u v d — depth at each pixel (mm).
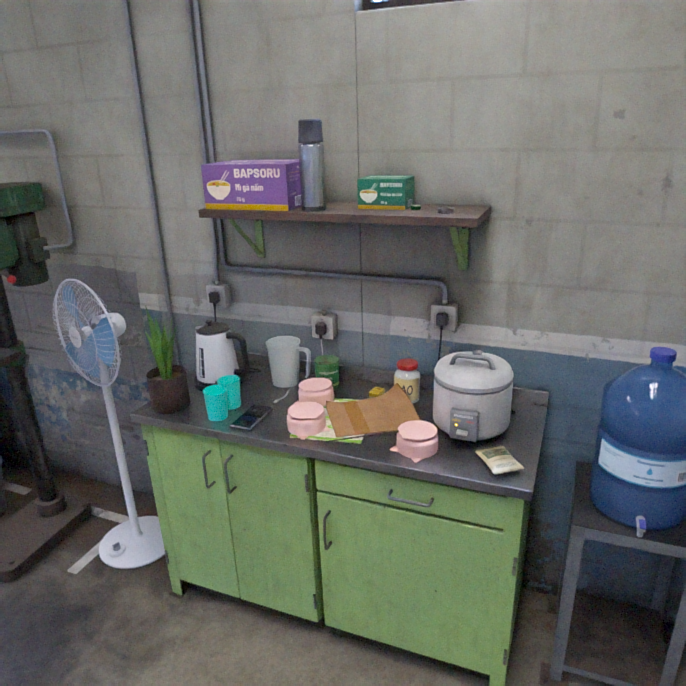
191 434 1894
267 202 1792
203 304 2304
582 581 2094
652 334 1707
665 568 1917
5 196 2178
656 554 1947
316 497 1842
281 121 1912
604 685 1814
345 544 1808
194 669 1922
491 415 1637
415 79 1708
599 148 1589
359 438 1735
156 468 2018
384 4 1721
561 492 2001
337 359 2052
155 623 2107
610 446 1564
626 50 1486
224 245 2168
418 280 1906
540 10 1527
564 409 1892
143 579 2315
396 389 1931
